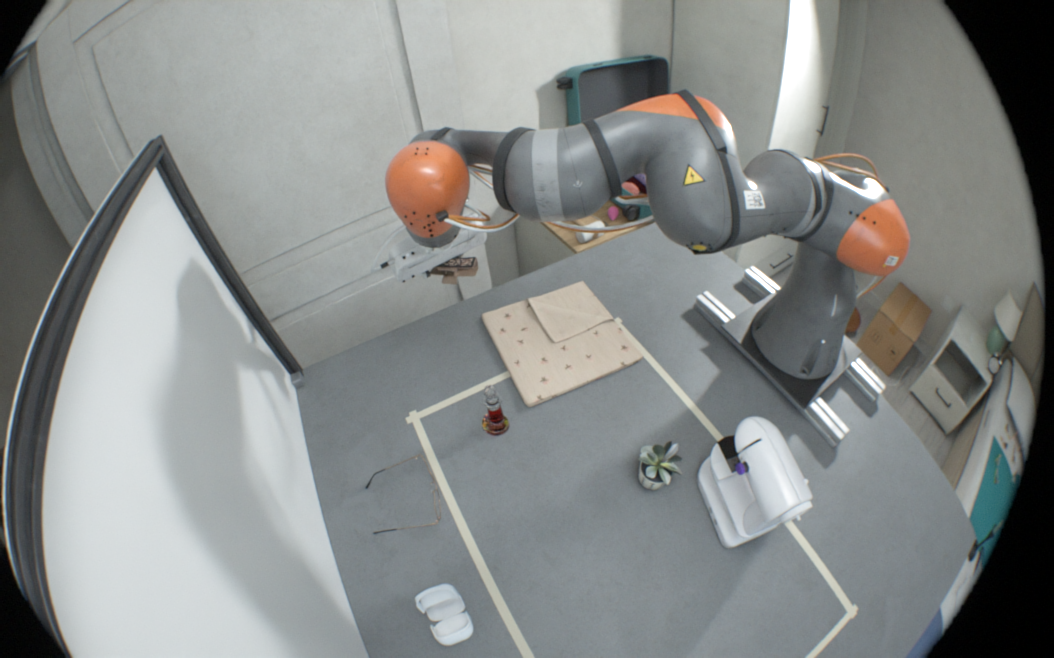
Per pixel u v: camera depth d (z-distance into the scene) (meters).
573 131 0.536
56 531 0.156
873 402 0.768
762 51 1.208
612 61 1.475
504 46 1.327
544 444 0.848
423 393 0.969
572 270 1.198
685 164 0.482
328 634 0.507
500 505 0.770
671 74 1.687
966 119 0.918
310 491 0.785
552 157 0.529
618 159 0.529
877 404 0.761
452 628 0.613
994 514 0.537
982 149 0.885
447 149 0.606
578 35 1.408
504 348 1.019
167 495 0.339
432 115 1.073
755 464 0.566
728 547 0.637
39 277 0.923
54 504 0.169
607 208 1.600
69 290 0.254
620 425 0.855
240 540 0.439
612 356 0.967
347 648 0.532
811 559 0.582
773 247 1.989
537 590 0.651
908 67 1.151
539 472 0.808
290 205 1.033
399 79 0.973
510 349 1.015
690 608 0.583
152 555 0.265
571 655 0.562
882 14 1.101
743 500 0.636
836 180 0.522
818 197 0.509
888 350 1.656
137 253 0.453
